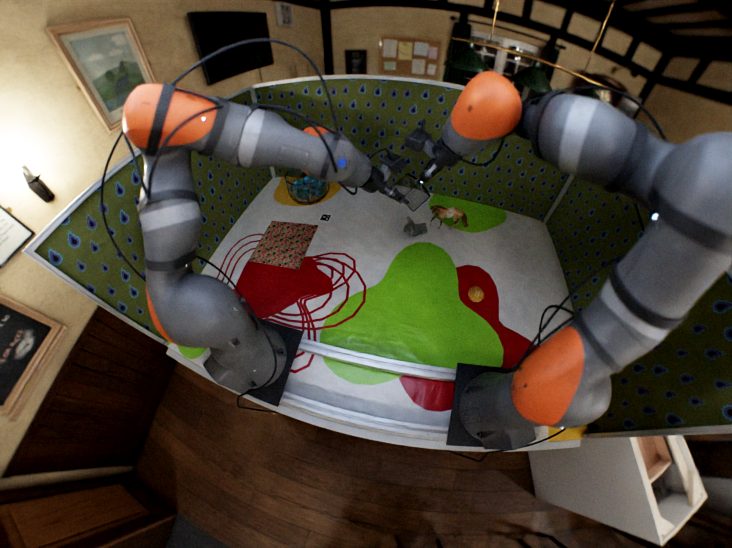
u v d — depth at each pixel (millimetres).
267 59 1586
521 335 804
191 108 262
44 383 485
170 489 903
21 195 371
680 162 109
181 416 1267
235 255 1065
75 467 531
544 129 255
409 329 846
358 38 2443
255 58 1443
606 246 668
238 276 990
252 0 1120
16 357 375
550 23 1483
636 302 180
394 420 621
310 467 1165
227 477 1051
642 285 174
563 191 996
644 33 952
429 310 890
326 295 934
